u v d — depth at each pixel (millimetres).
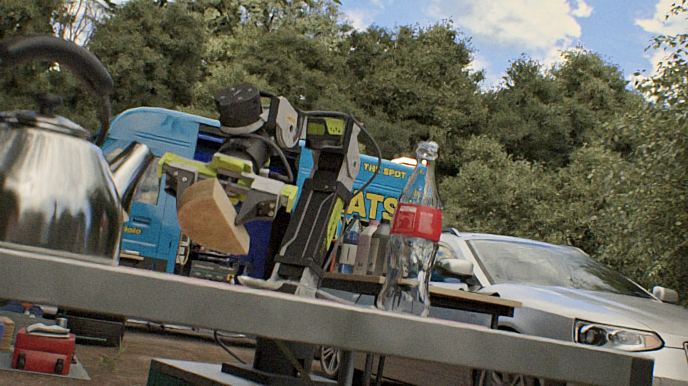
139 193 11724
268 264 12431
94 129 39393
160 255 9995
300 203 1501
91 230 700
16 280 611
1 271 608
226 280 10716
